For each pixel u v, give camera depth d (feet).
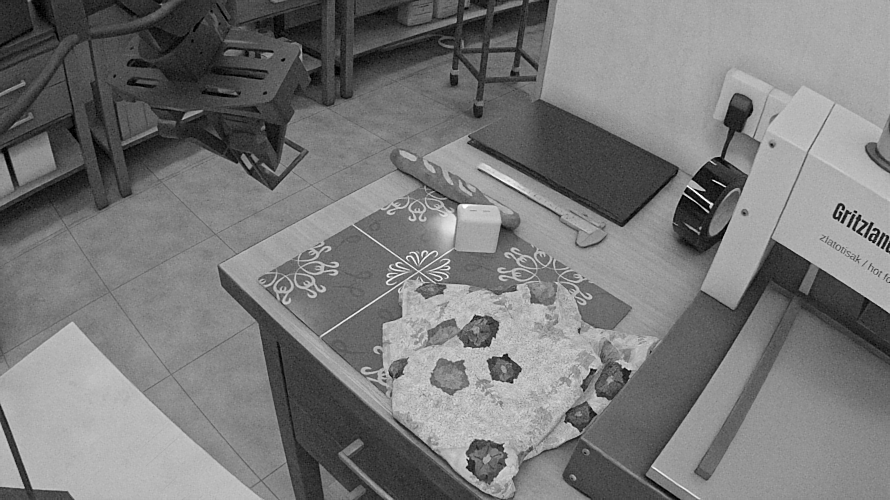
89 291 6.177
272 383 3.036
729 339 2.080
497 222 2.628
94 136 7.529
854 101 2.523
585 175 3.205
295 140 8.772
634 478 1.650
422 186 3.072
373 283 2.531
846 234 1.733
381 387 2.141
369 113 9.513
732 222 2.047
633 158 3.392
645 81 3.371
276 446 5.064
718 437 1.619
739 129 2.863
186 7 0.999
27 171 6.449
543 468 1.945
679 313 2.544
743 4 2.737
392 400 2.025
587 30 3.481
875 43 2.308
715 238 2.884
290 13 10.616
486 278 2.607
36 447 1.710
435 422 1.928
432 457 1.953
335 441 2.787
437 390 2.002
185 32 1.031
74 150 7.115
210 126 8.952
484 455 1.825
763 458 1.598
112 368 2.016
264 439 5.103
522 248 2.773
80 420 1.828
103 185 7.660
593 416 2.016
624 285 2.655
